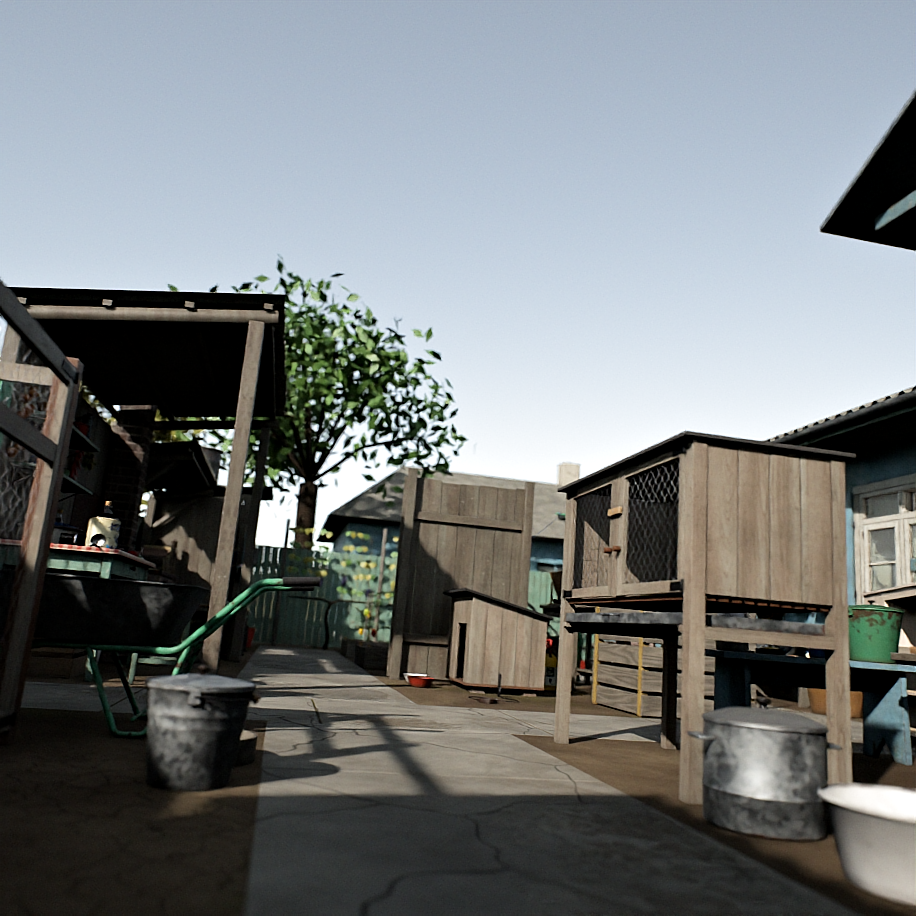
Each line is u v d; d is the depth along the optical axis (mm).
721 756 2085
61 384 2578
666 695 3601
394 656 6639
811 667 3781
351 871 1454
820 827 2007
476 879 1466
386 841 1673
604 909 1357
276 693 4636
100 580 2738
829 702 2546
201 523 9885
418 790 2218
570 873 1549
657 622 2683
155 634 2814
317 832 1700
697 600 2476
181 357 5972
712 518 2547
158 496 9741
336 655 10153
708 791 2116
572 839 1812
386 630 12488
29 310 4652
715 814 2074
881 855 1550
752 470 2611
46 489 2509
